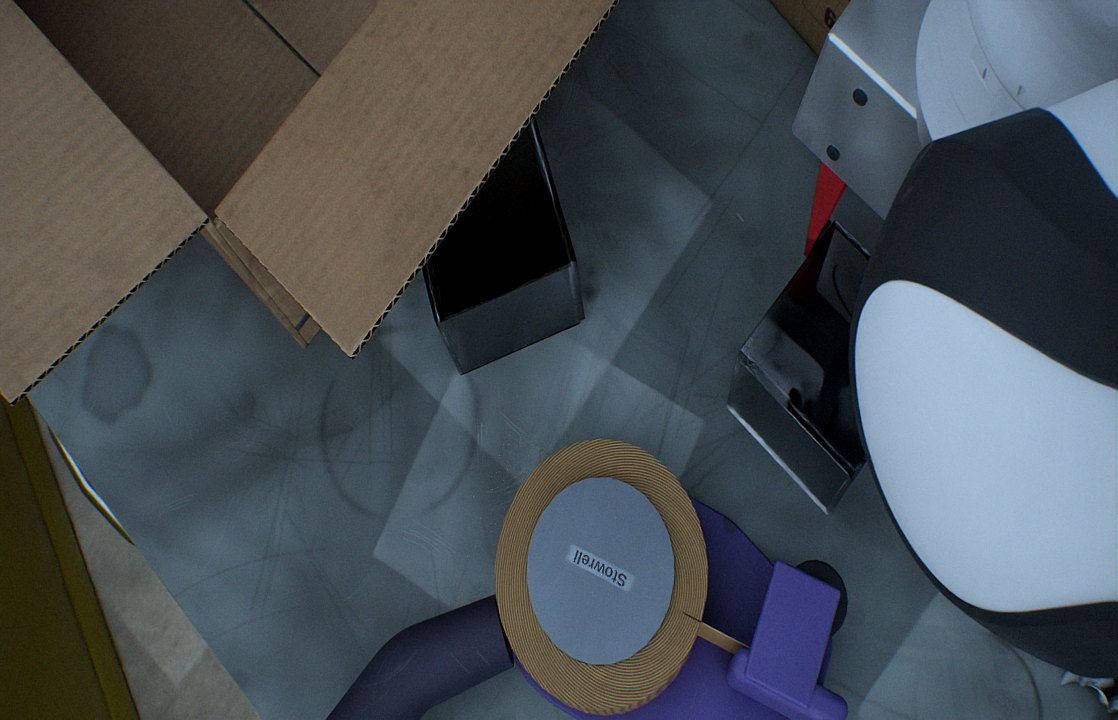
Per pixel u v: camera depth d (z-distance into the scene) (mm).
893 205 243
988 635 557
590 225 633
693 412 599
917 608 563
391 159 474
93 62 684
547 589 525
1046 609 210
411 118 480
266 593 595
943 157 225
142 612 1522
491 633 533
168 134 667
